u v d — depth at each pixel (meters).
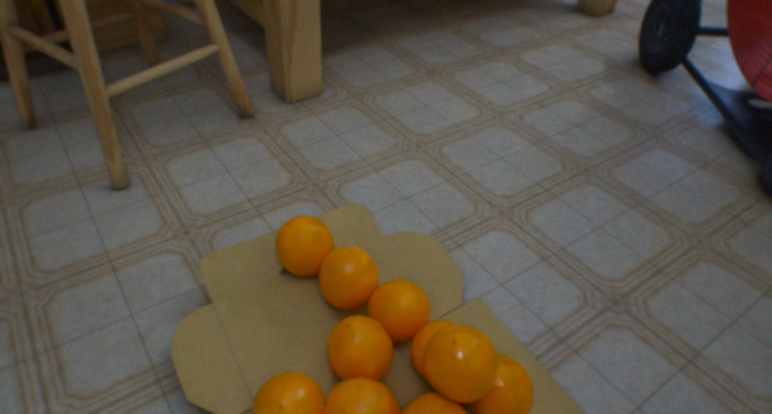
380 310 0.621
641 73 1.330
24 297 0.702
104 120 0.819
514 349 0.672
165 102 1.111
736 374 0.661
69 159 0.942
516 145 1.045
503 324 0.700
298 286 0.698
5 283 0.718
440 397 0.529
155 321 0.683
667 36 1.240
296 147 1.004
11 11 0.869
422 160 0.990
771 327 0.722
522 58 1.365
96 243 0.785
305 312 0.676
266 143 1.010
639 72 1.334
